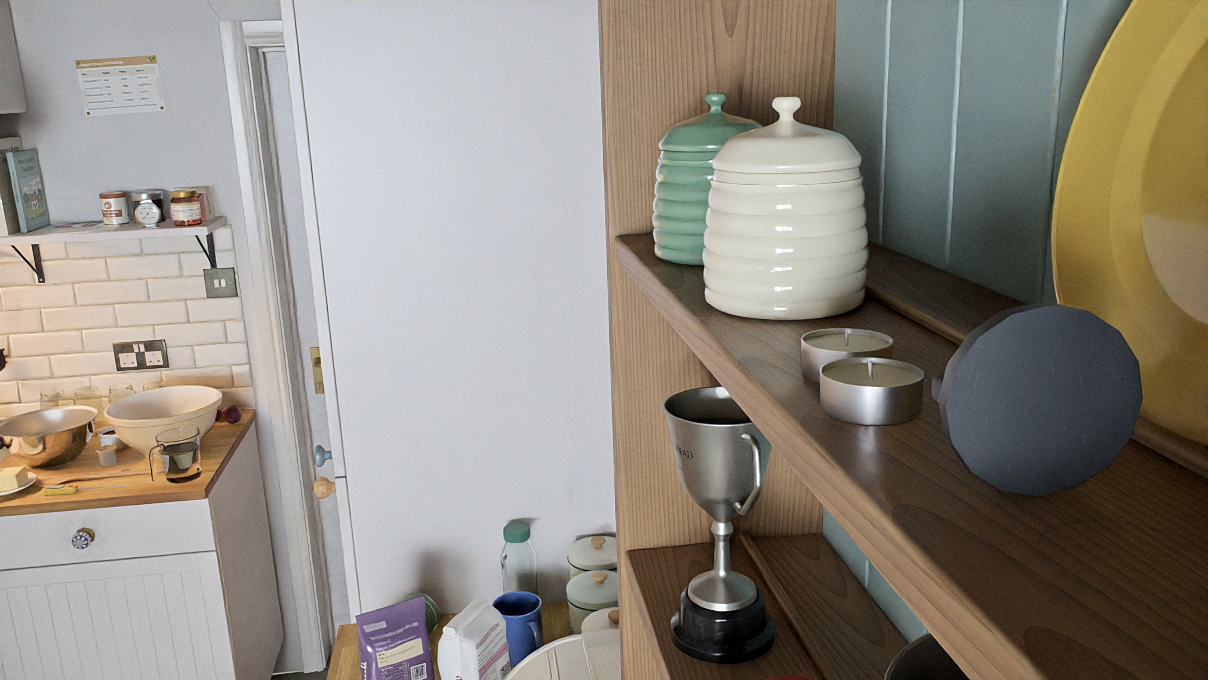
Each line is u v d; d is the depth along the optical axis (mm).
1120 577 245
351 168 1552
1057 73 486
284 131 2905
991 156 551
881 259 653
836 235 493
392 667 1464
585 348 1681
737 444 650
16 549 2355
